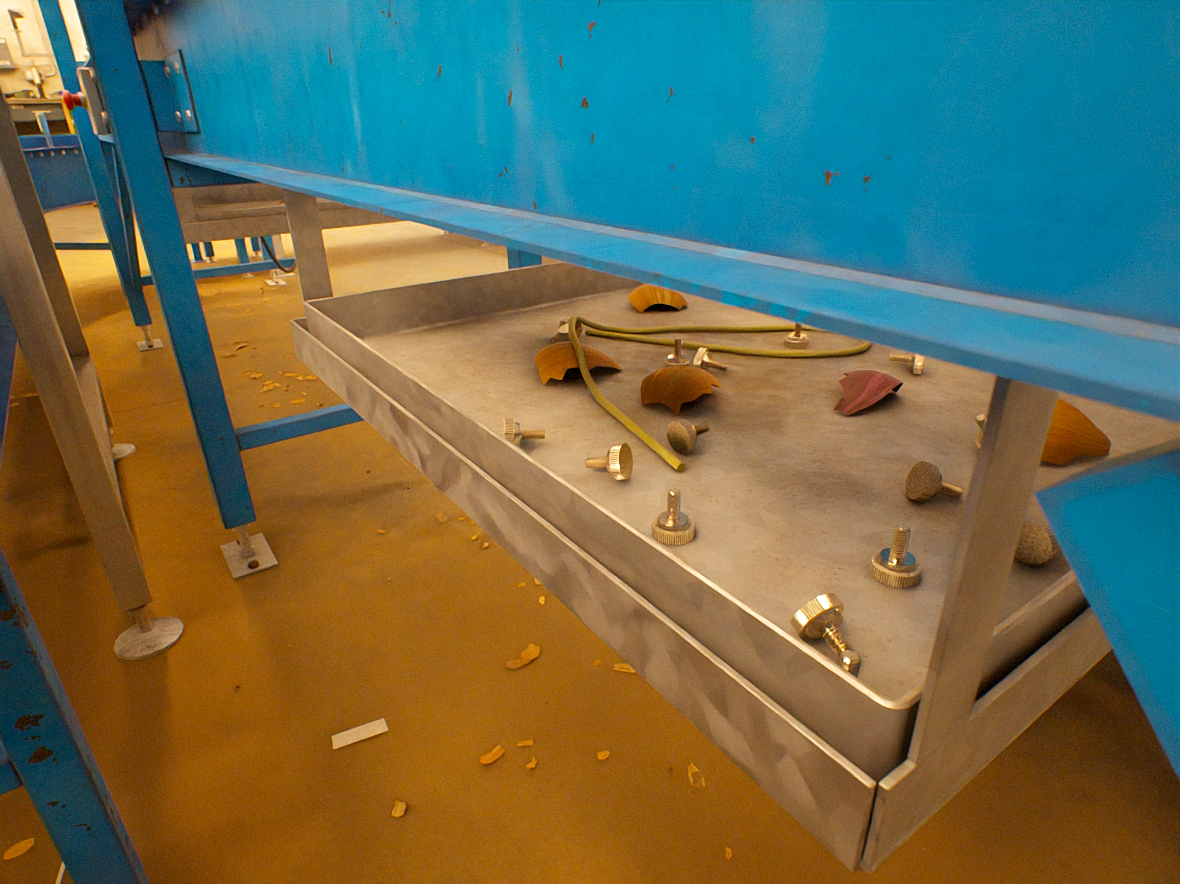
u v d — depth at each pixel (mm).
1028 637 220
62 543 1274
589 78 232
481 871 704
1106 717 862
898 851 712
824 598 256
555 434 439
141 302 2319
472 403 490
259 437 1150
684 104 201
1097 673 929
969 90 139
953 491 351
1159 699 114
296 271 3514
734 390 501
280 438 1170
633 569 265
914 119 149
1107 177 124
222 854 726
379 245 4171
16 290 798
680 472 389
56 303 1449
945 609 162
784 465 394
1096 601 119
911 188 153
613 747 837
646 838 731
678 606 247
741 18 178
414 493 1415
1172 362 112
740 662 226
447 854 721
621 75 219
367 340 634
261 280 3336
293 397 1920
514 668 957
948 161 146
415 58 333
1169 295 121
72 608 1102
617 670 952
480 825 749
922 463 353
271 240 3184
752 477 382
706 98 194
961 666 176
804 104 170
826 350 560
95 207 6453
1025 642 220
